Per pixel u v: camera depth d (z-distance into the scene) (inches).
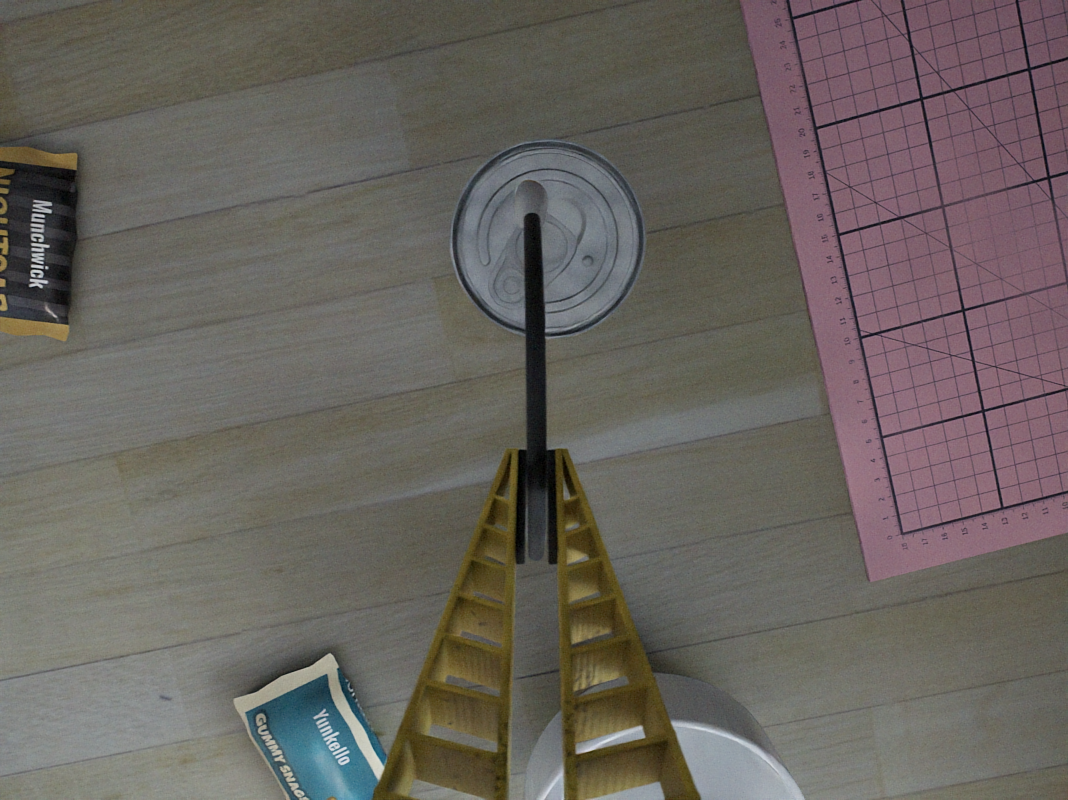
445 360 13.98
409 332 13.92
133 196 13.66
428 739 4.49
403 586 14.52
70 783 15.08
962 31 13.09
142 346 14.00
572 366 13.98
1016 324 13.70
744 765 13.65
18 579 14.57
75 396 14.12
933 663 14.62
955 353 13.77
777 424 14.08
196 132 13.52
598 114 13.42
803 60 13.17
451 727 5.05
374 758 14.38
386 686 14.77
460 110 13.43
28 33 13.33
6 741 14.98
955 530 14.18
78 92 13.45
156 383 14.08
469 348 13.95
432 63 13.34
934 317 13.69
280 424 14.15
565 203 9.88
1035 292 13.63
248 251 13.77
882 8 13.06
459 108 13.43
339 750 14.25
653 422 14.09
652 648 14.63
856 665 14.64
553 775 11.51
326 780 14.32
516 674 14.72
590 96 13.39
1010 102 13.23
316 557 14.46
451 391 14.05
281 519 14.38
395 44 13.31
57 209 13.25
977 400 13.87
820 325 13.73
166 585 14.56
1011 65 13.15
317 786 14.34
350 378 14.04
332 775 14.30
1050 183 13.39
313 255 13.77
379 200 13.64
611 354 13.94
